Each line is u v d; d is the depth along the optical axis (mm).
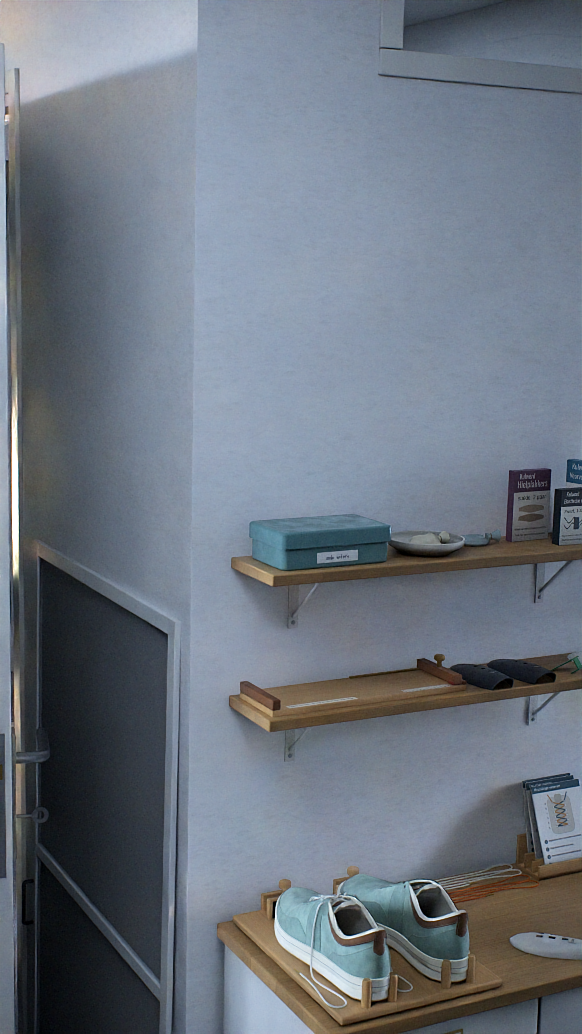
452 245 2322
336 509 2304
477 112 2302
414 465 2357
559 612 2545
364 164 2226
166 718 2294
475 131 2306
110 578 2524
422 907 2251
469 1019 2118
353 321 2262
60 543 2758
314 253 2212
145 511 2358
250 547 2244
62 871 2818
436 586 2416
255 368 2198
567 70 2360
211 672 2249
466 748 2501
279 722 2150
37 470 2860
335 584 2326
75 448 2649
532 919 2351
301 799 2363
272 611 2281
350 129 2205
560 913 2375
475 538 2367
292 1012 2113
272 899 2286
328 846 2403
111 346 2452
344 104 2194
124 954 2515
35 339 2822
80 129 2525
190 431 2176
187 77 2109
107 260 2445
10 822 2211
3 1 2877
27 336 2866
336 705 2210
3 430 2106
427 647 2428
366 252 2252
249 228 2156
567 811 2561
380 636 2382
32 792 2957
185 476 2203
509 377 2414
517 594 2496
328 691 2265
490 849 2562
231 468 2207
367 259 2255
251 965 2202
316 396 2254
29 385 2873
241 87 2113
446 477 2390
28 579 2957
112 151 2395
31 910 3001
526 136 2352
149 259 2279
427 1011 2053
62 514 2738
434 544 2240
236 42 2099
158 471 2298
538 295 2414
